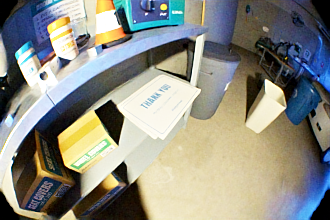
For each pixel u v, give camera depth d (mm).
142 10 234
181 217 560
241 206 535
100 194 447
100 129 362
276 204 397
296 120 921
